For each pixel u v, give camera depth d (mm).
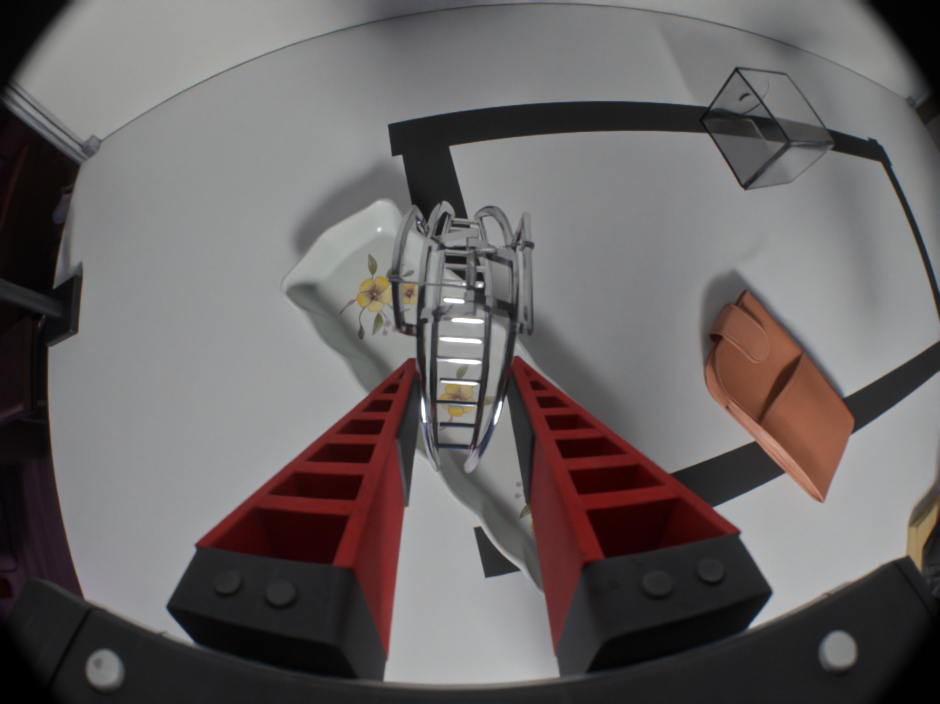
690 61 297
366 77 289
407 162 273
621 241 263
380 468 71
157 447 242
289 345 253
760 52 308
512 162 272
